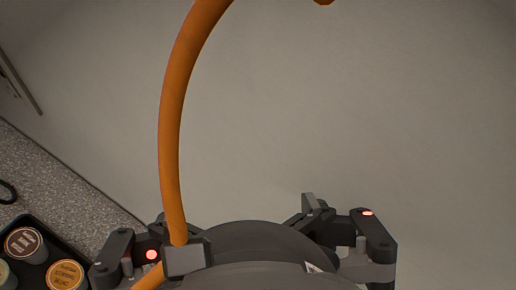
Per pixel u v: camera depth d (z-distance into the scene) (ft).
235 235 0.489
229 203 1.355
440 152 0.669
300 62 0.704
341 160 0.837
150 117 1.222
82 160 2.071
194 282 0.317
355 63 0.638
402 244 0.933
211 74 0.881
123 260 0.652
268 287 0.285
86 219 2.265
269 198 1.156
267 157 0.998
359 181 0.854
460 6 0.487
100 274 0.614
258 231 0.499
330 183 0.922
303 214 0.740
